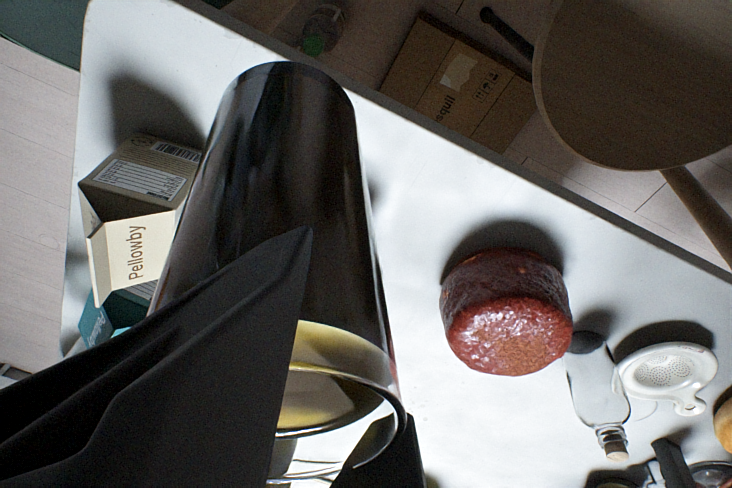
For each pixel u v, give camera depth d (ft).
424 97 3.256
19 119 3.770
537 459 1.758
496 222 1.109
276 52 0.914
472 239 1.147
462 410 1.604
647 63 1.693
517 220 1.100
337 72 0.979
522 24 3.004
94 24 0.907
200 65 0.938
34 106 3.686
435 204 1.093
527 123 3.409
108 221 0.863
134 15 0.890
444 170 1.036
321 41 2.522
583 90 1.773
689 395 1.349
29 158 3.998
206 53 0.922
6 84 3.590
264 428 0.190
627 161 1.935
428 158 1.021
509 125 3.326
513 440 1.692
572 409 1.543
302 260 0.313
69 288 1.395
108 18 0.898
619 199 3.729
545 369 1.428
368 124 0.984
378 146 1.014
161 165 0.968
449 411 1.614
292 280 0.281
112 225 0.826
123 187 0.890
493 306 1.017
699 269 1.142
